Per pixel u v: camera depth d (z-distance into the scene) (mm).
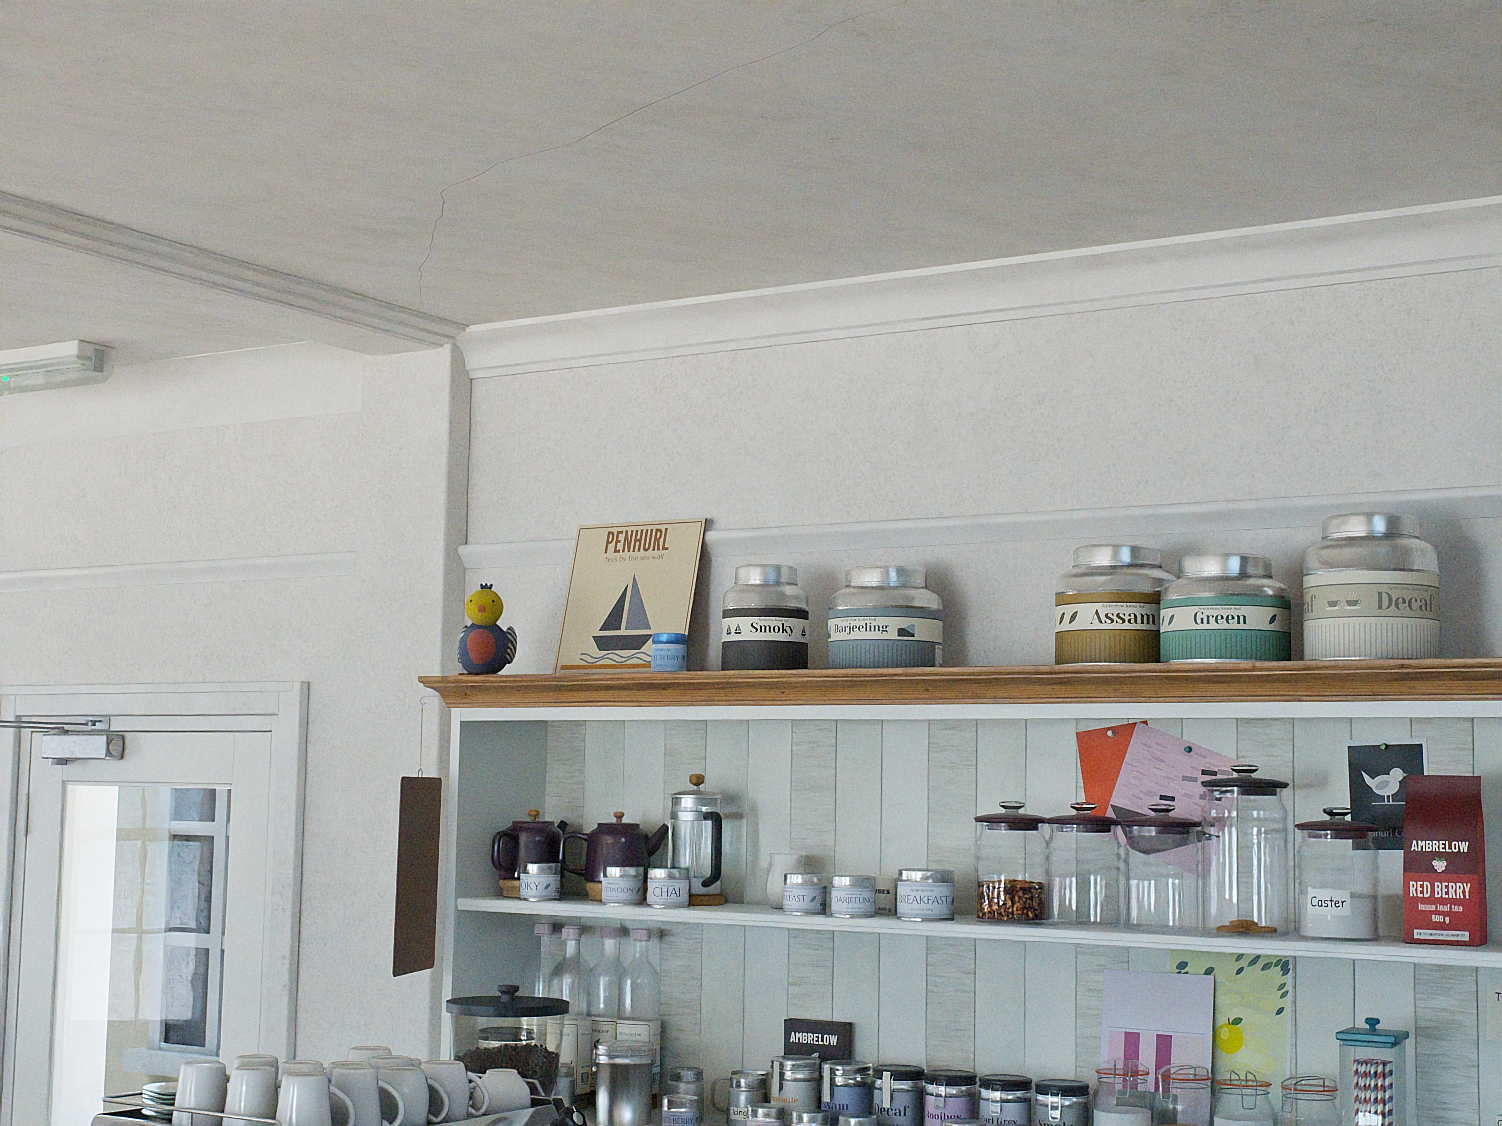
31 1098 5070
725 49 2780
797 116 3050
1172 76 2854
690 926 4128
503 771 4237
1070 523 3794
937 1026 3835
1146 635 3494
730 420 4215
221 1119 3199
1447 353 3495
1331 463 3578
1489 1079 3335
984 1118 3602
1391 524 3293
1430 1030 3388
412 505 4530
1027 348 3892
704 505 4228
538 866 4039
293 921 4664
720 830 3961
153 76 2927
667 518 4271
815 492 4097
